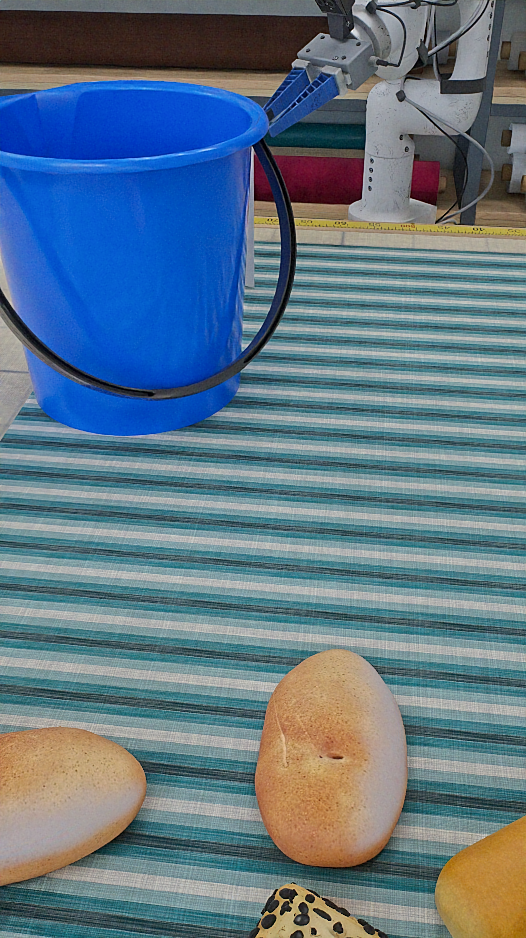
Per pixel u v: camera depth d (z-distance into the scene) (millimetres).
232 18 2497
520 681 605
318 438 845
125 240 725
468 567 698
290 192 2566
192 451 828
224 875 493
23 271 772
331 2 1056
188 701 591
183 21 2503
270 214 2587
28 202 719
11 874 473
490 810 525
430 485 785
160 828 516
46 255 744
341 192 2545
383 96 1385
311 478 793
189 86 874
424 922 472
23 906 479
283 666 616
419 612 658
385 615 655
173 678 607
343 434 851
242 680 606
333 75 1077
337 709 528
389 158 1428
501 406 892
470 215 2516
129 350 790
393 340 1006
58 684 603
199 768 549
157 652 626
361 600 668
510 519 746
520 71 2565
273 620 651
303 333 1020
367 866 497
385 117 1393
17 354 982
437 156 2880
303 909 431
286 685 554
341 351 985
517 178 2621
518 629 644
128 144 910
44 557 708
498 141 2829
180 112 884
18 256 766
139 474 798
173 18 2511
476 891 446
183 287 770
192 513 753
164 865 498
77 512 754
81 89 875
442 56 2593
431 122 1379
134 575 691
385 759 511
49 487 783
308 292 1110
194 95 868
